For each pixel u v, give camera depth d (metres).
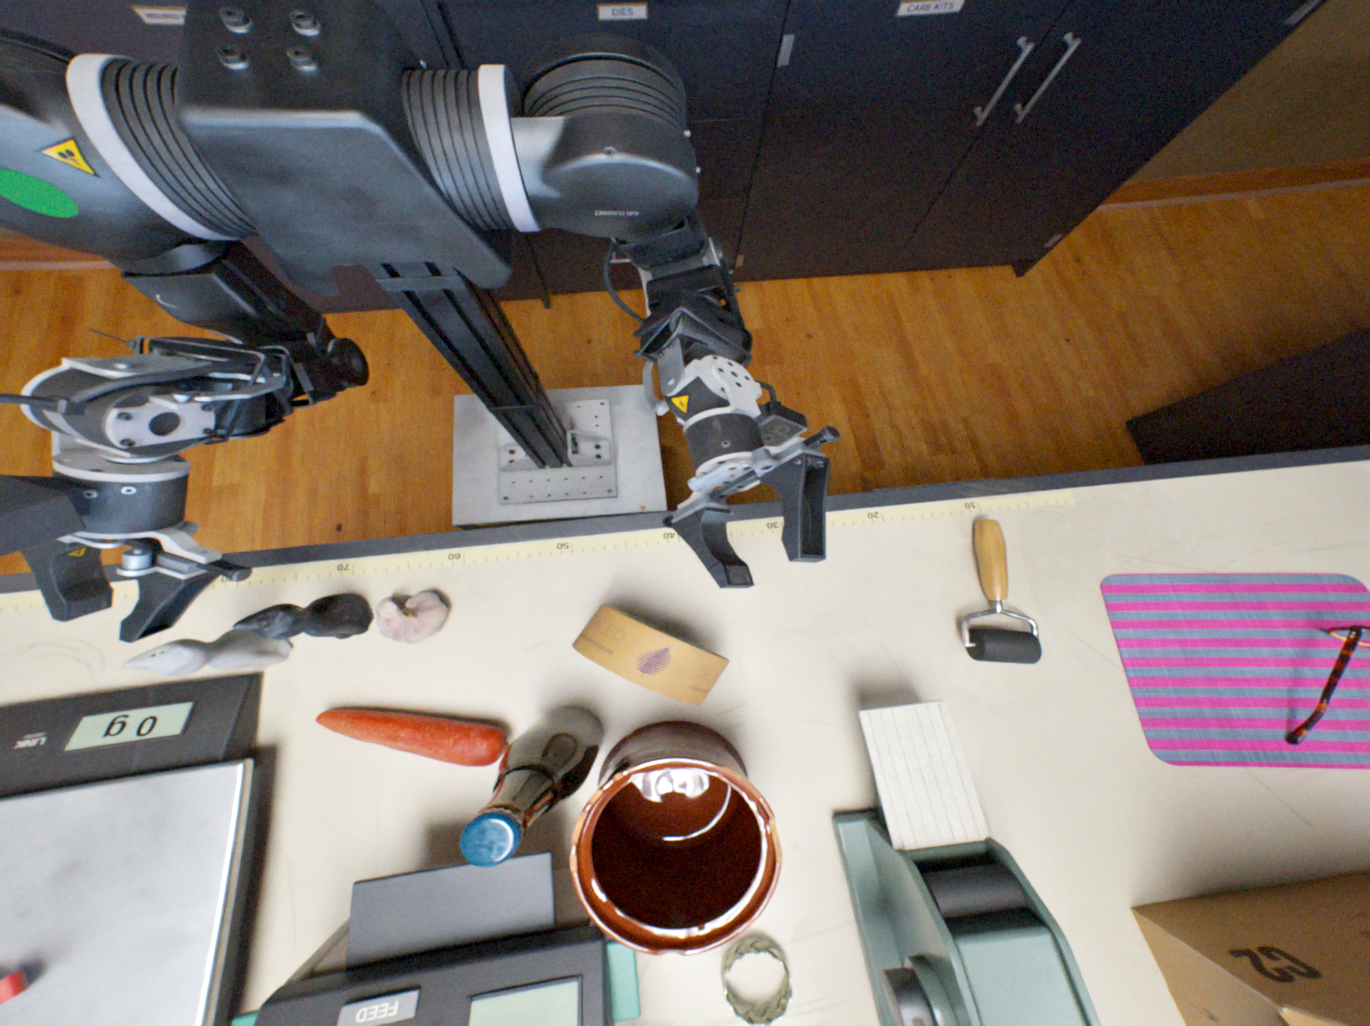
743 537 0.550
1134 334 1.723
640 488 1.006
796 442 0.374
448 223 0.346
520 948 0.348
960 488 0.576
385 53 0.297
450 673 0.498
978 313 1.729
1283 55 1.442
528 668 0.502
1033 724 0.501
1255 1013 0.378
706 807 0.463
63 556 0.377
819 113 1.096
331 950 0.380
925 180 1.307
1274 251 1.848
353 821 0.458
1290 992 0.370
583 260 1.464
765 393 1.606
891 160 1.235
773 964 0.437
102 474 0.330
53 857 0.404
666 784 0.467
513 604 0.520
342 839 0.454
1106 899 0.460
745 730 0.491
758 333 1.674
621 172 0.318
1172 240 1.853
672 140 0.323
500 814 0.266
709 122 1.088
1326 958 0.393
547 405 0.786
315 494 1.457
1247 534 0.570
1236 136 1.679
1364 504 0.586
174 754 0.440
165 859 0.404
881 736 0.419
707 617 0.523
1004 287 1.767
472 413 1.044
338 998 0.334
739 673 0.507
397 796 0.465
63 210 0.329
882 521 0.560
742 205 1.323
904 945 0.409
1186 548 0.563
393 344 1.617
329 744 0.476
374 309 1.645
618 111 0.311
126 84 0.296
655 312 0.500
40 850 0.405
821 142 1.165
